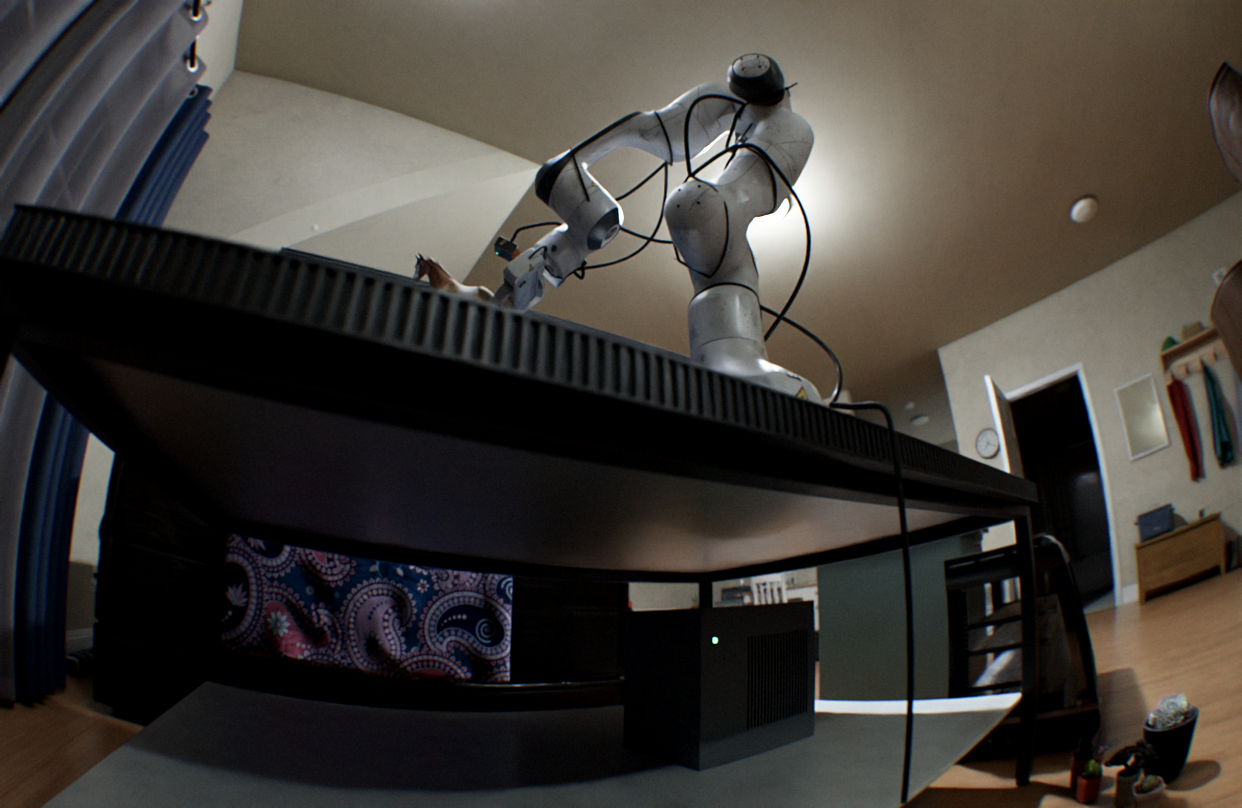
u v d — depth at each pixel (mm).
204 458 626
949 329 4228
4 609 577
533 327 349
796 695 978
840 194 2878
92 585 1407
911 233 3110
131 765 374
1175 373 2223
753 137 789
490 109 2423
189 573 1187
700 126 867
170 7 824
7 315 180
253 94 1929
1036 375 3569
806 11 1783
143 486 1170
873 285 3729
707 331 714
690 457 431
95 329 223
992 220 2817
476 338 326
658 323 4419
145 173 1189
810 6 1754
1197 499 1892
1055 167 2203
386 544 1358
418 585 1576
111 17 560
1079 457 5191
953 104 2059
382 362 312
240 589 1256
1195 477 1943
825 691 2154
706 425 407
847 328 4358
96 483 1485
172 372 271
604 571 1736
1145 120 1511
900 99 2131
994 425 3912
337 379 308
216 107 1798
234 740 650
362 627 1432
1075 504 5119
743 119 858
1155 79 1212
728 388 420
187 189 1655
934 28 1674
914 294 3779
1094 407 2985
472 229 3061
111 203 1012
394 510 870
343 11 1756
